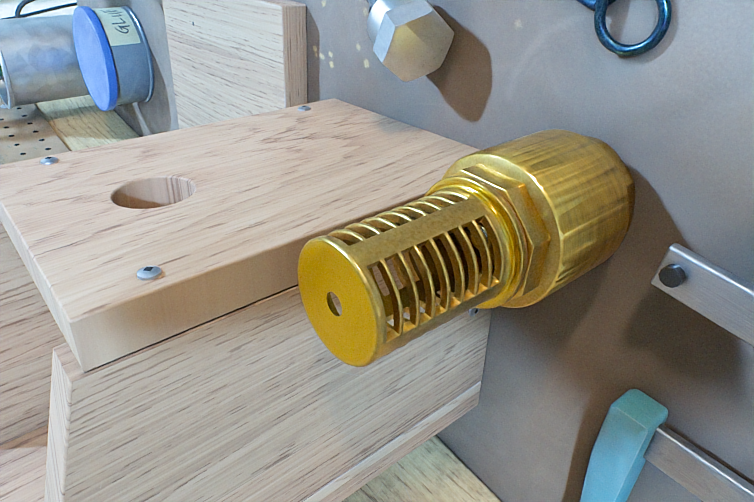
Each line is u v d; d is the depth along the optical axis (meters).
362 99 0.337
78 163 0.255
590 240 0.197
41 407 0.289
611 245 0.211
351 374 0.244
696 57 0.192
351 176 0.245
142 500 0.194
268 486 0.236
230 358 0.196
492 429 0.332
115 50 0.565
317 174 0.247
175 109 0.577
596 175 0.202
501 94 0.258
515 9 0.240
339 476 0.269
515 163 0.192
